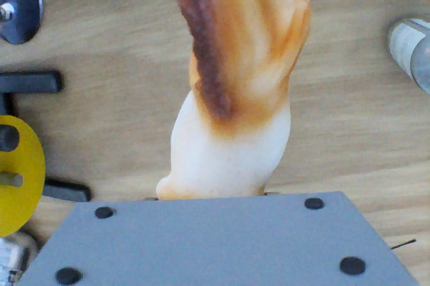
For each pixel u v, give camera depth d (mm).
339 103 230
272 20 104
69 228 97
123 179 322
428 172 236
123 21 239
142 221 101
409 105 216
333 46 211
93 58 262
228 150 130
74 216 105
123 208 110
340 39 207
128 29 242
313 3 200
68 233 94
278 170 271
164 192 148
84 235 93
